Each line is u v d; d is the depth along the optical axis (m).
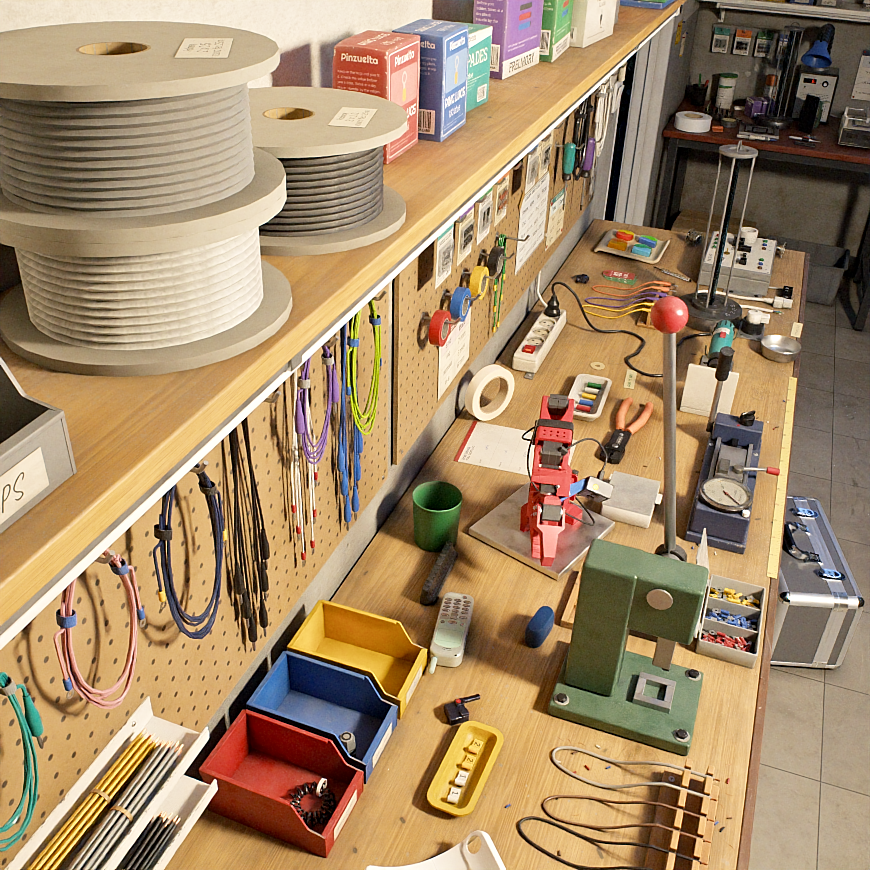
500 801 1.133
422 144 0.996
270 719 1.134
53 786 0.827
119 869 0.909
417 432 1.620
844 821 2.071
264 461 1.085
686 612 1.128
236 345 0.583
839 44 4.230
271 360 0.597
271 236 0.736
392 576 1.471
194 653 1.026
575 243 2.694
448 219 0.891
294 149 0.680
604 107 2.410
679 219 4.612
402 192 0.861
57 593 0.457
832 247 4.536
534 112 1.129
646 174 3.978
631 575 1.132
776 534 1.589
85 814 0.845
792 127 4.173
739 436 1.775
